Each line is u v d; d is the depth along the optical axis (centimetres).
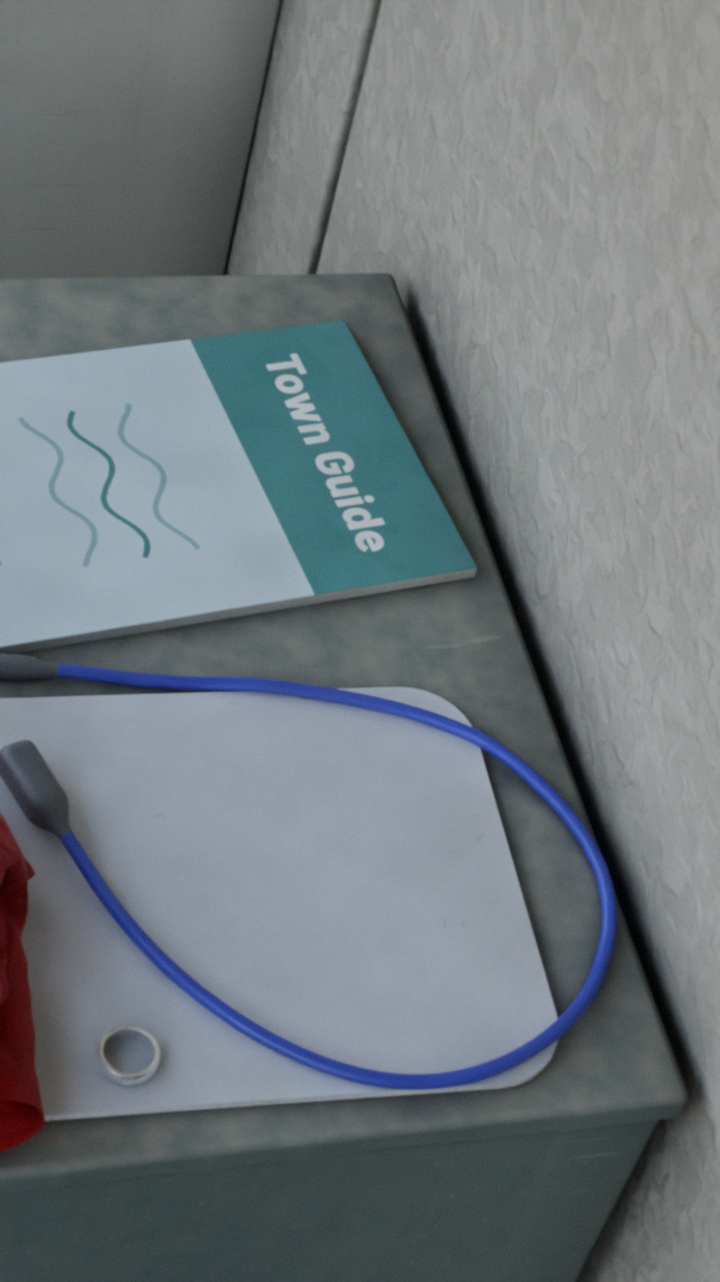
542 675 110.8
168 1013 94.6
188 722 103.3
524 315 110.5
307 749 103.5
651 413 99.1
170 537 109.1
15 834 98.4
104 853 98.6
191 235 150.8
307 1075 94.0
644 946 102.4
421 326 122.6
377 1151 95.7
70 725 102.2
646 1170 103.4
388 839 101.4
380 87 126.3
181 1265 98.8
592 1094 96.2
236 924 97.6
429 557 111.1
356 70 130.1
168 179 147.4
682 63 95.1
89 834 99.0
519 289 110.9
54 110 142.1
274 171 143.5
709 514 94.9
